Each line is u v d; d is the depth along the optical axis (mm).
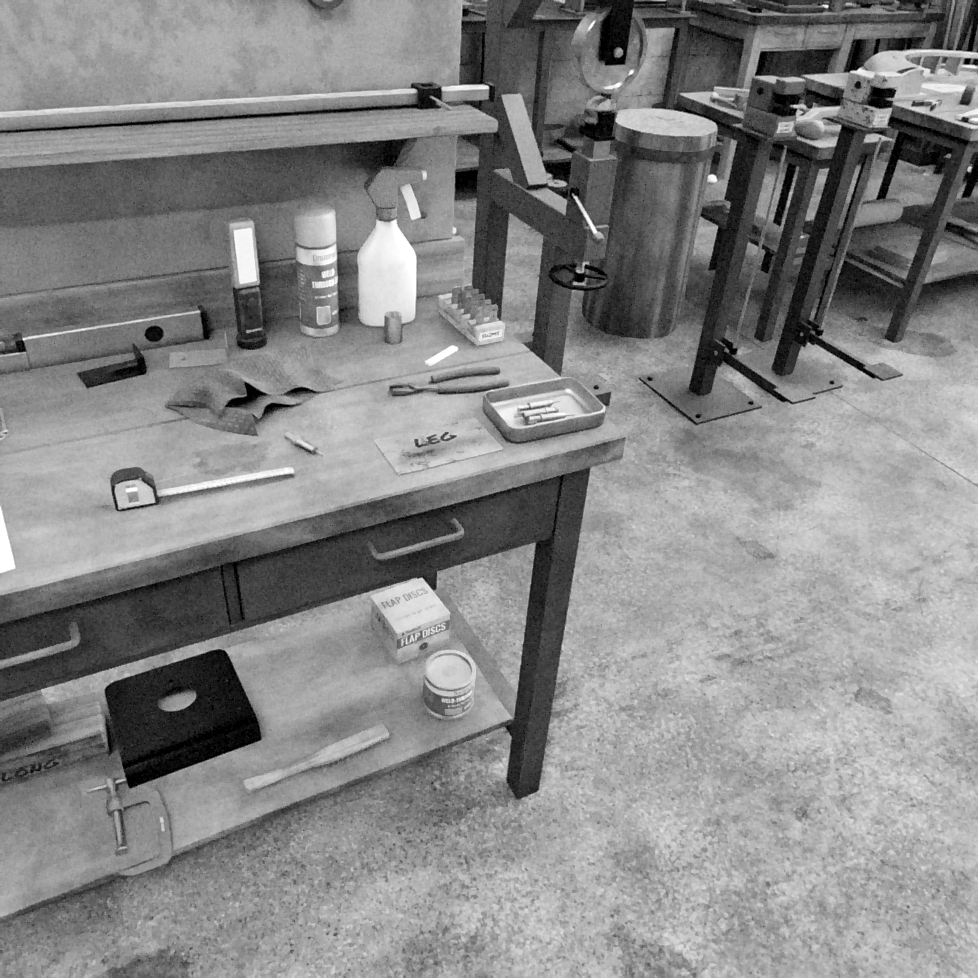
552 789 1805
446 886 1623
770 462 2844
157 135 1176
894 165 4159
